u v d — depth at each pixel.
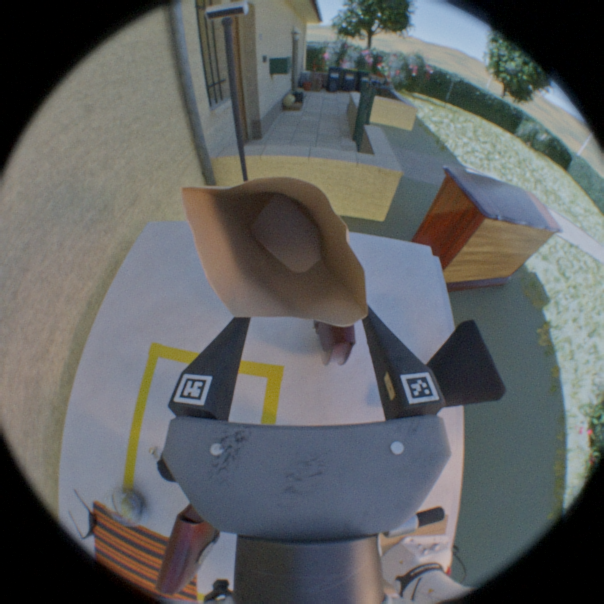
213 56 1.209
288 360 0.607
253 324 0.652
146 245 0.789
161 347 0.597
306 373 0.592
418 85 6.502
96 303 0.772
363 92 2.242
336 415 0.541
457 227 1.168
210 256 0.154
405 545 0.334
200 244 0.142
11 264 0.317
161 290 0.691
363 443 0.079
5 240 0.277
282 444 0.080
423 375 0.110
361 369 0.602
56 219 0.482
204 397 0.100
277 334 0.641
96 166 0.603
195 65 0.936
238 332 0.148
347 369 0.601
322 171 1.704
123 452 0.431
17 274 0.347
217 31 0.976
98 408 0.478
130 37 0.365
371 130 2.056
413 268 0.784
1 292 0.285
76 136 0.435
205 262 0.145
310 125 3.417
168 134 1.018
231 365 0.130
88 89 0.366
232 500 0.060
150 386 0.538
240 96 2.275
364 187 1.799
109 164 0.673
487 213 0.912
